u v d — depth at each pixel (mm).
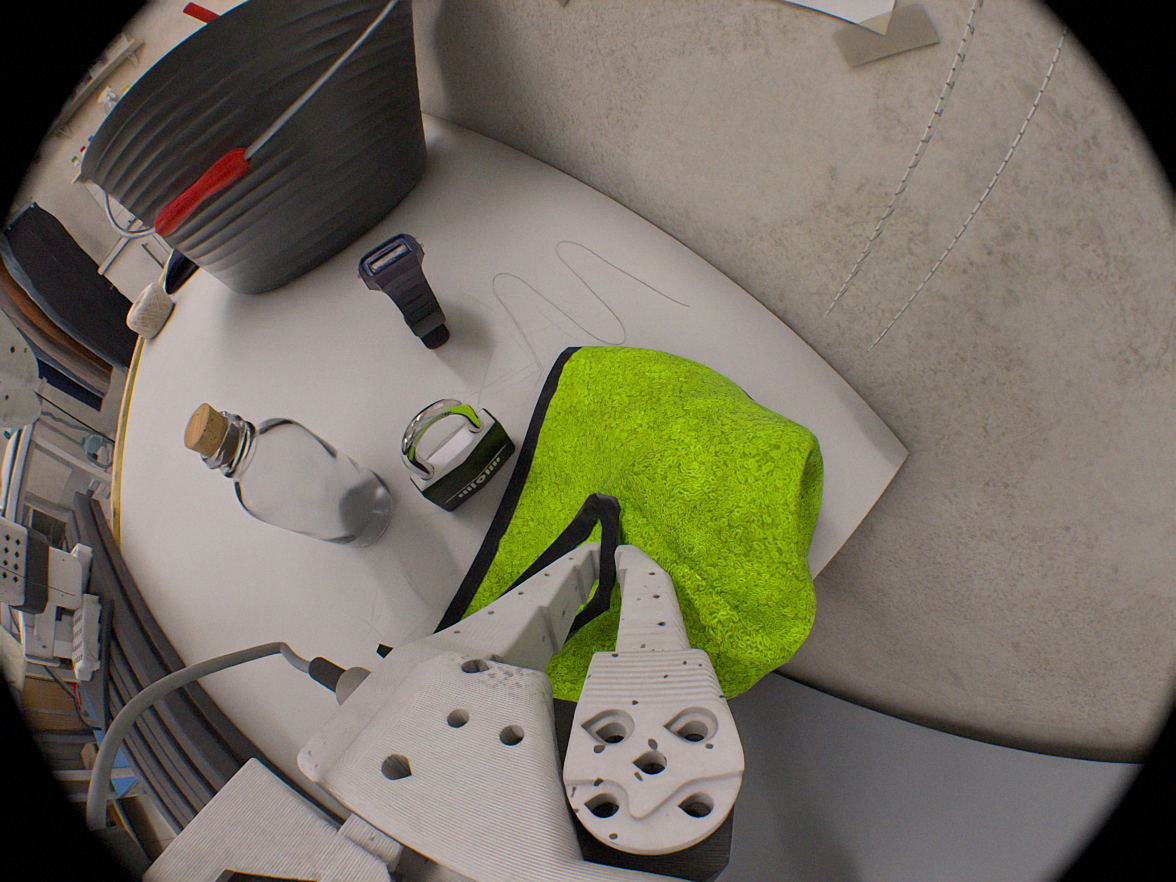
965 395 117
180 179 98
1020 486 103
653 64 134
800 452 90
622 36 128
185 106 61
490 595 144
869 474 160
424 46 262
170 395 213
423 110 406
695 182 181
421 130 249
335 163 181
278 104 110
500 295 212
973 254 82
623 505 120
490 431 145
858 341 160
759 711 547
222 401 200
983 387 106
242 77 76
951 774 147
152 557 152
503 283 217
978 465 124
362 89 151
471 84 268
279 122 114
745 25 84
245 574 151
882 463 162
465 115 327
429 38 242
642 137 184
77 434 792
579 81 179
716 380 140
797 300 180
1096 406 54
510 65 208
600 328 198
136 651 90
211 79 60
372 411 186
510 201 256
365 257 152
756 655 88
